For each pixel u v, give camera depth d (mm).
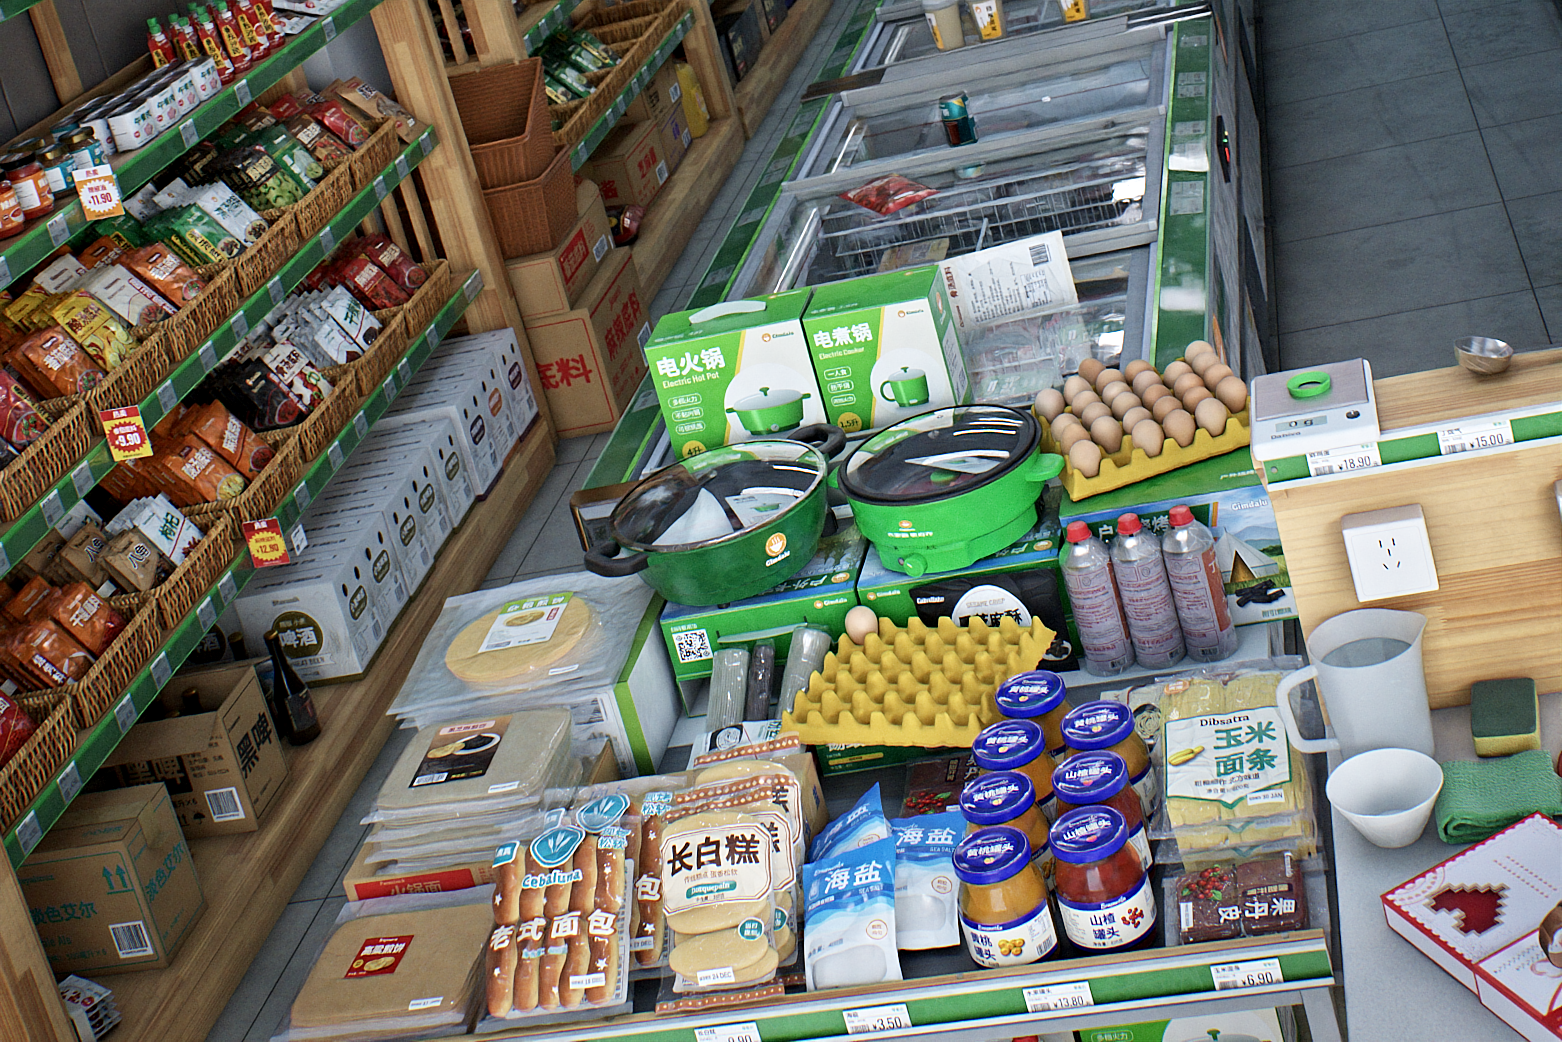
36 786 3768
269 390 4956
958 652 3044
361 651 4840
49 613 4095
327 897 4297
